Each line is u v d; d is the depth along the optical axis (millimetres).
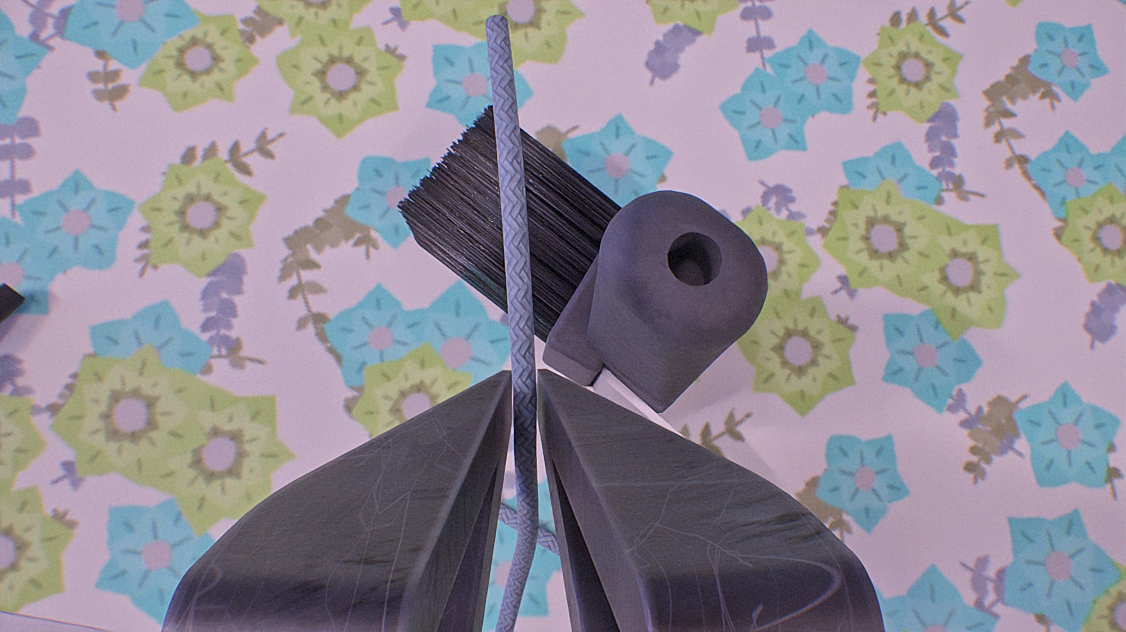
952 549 210
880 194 226
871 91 232
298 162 211
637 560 75
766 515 83
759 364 214
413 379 204
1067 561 213
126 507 192
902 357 218
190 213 206
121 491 192
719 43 229
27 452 192
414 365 204
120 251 202
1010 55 238
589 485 95
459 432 110
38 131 205
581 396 126
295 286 205
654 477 94
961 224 227
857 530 209
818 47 232
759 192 222
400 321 206
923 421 216
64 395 195
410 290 208
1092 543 214
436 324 207
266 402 199
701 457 100
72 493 191
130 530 191
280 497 88
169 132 209
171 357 199
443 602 85
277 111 213
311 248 207
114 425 195
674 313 147
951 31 238
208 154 209
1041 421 219
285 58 215
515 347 132
